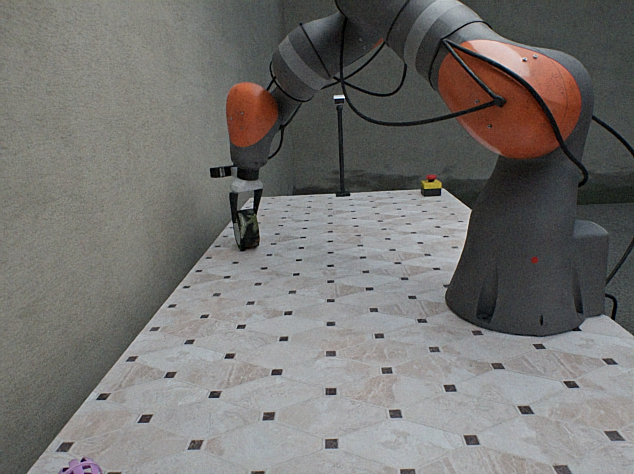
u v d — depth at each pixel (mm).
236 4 1983
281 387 598
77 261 719
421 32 728
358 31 897
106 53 834
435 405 545
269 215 1527
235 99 998
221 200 1614
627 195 4229
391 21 759
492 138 623
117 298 843
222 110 1675
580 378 577
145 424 541
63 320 676
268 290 913
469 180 4264
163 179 1088
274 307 835
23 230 597
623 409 516
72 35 725
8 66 578
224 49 1738
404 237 1202
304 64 906
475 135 652
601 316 729
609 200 4255
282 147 3439
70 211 705
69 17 718
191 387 609
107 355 798
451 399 554
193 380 625
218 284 960
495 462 454
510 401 543
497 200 706
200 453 491
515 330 687
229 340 727
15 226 582
